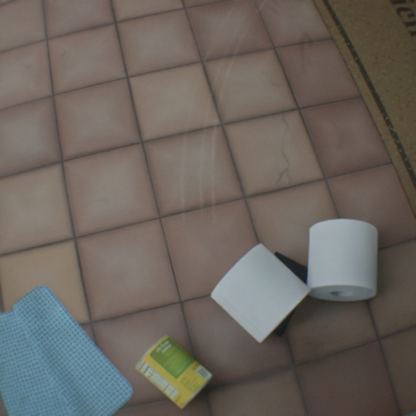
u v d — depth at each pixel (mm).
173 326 921
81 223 989
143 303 935
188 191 1014
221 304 862
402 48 1143
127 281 950
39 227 985
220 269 960
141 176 1025
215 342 911
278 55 1133
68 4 1190
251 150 1047
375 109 1079
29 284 944
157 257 967
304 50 1140
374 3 1194
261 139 1056
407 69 1121
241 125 1067
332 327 921
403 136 1057
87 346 903
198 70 1116
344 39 1147
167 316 927
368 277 843
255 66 1121
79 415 840
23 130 1062
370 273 849
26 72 1116
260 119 1073
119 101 1086
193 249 973
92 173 1026
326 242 871
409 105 1085
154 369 825
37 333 900
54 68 1119
